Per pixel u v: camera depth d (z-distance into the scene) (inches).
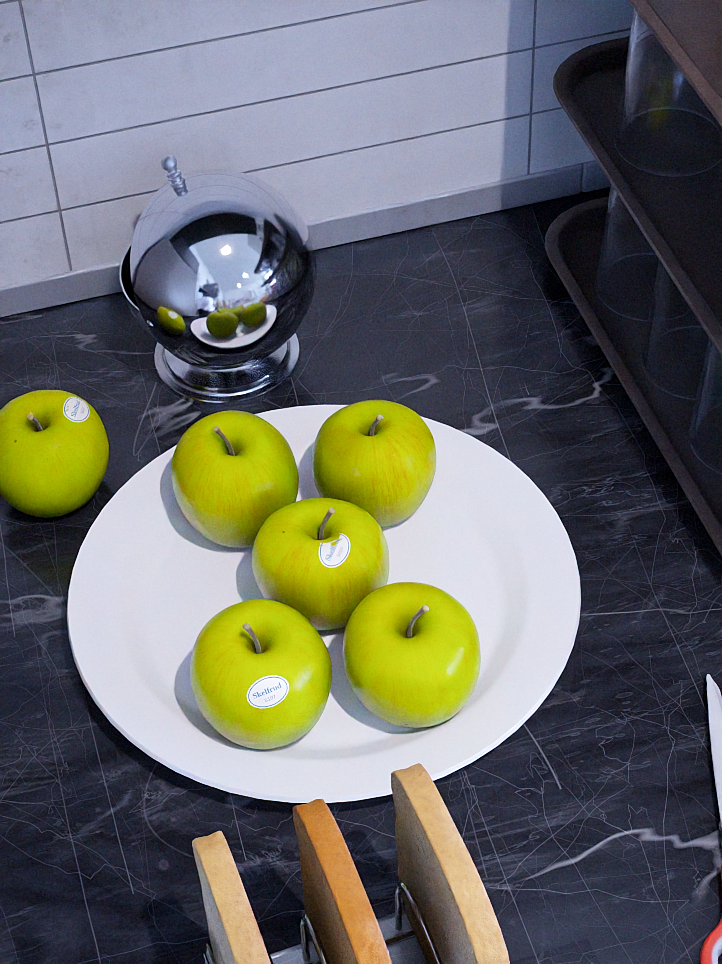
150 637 37.99
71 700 37.32
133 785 35.86
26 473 39.21
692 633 37.96
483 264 46.22
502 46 44.10
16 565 39.87
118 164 43.33
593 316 43.67
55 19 40.19
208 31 41.50
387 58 43.40
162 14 40.86
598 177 47.74
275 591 36.68
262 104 43.30
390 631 35.03
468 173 46.56
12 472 39.30
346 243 46.97
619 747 36.08
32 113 41.68
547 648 36.83
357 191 45.94
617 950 33.08
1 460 39.39
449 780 35.69
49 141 42.34
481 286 45.65
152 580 39.04
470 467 40.41
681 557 39.38
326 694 35.31
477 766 35.89
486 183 46.94
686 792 35.32
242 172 44.52
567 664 37.52
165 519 39.92
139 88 42.03
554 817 35.04
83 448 39.50
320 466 38.70
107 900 34.14
